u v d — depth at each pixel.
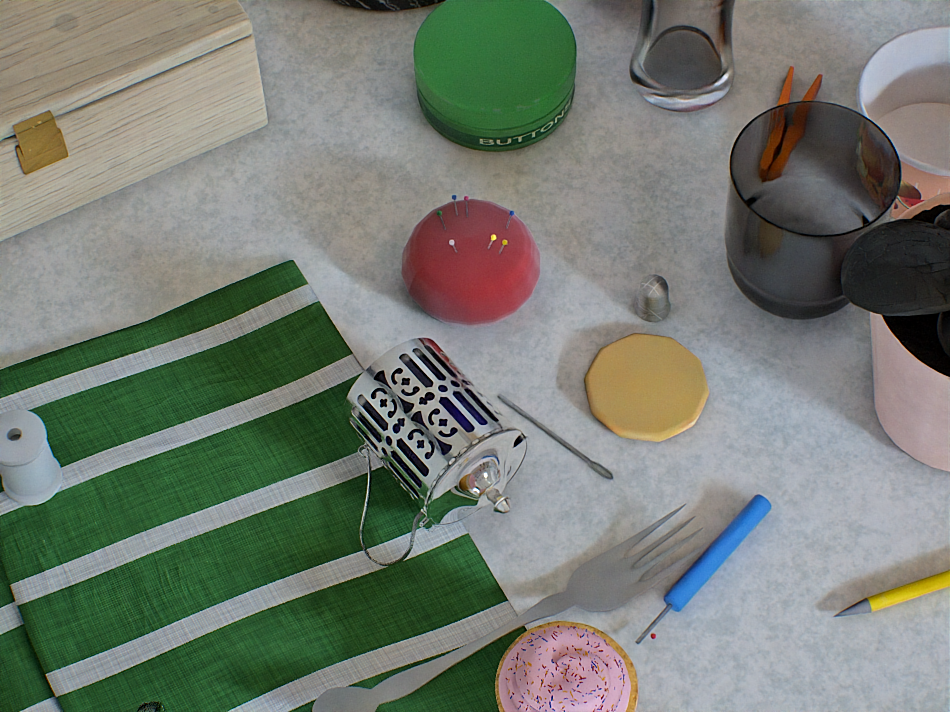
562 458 1.009
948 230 0.931
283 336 1.046
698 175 1.099
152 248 1.080
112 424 1.021
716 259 1.070
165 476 1.005
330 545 0.983
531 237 1.049
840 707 0.938
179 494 0.999
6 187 1.054
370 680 0.946
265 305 1.054
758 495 0.986
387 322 1.053
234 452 1.011
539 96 1.083
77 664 0.952
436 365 0.974
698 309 1.054
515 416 1.022
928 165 1.024
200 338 1.045
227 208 1.093
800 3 1.161
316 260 1.074
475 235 1.037
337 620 0.962
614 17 1.158
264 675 0.946
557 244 1.077
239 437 1.016
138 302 1.062
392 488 0.999
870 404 1.022
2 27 1.054
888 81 1.089
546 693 0.883
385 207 1.091
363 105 1.128
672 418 1.012
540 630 0.914
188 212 1.092
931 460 0.995
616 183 1.097
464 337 1.047
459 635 0.957
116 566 0.979
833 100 1.124
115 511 0.995
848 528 0.986
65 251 1.080
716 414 1.021
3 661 0.956
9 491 0.996
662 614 0.958
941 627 0.958
